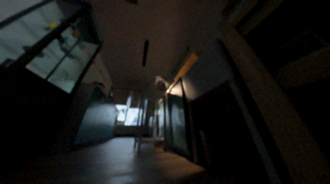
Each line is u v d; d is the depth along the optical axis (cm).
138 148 96.6
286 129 22.9
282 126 23.8
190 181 40.4
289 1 28.2
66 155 75.3
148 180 41.9
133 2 164.8
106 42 245.7
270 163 26.6
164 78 193.2
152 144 159.0
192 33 212.8
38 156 66.7
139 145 99.0
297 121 21.2
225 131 56.2
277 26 42.3
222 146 51.4
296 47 48.4
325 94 37.3
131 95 442.7
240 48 39.9
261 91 30.3
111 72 378.1
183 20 199.3
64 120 90.0
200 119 88.7
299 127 20.7
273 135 25.4
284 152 22.5
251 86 33.7
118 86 436.0
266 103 28.4
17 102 48.8
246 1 40.0
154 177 44.8
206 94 65.9
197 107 94.7
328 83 35.7
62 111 85.2
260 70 31.3
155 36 235.7
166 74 401.4
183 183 39.0
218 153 50.4
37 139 62.9
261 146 29.7
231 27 47.4
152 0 164.2
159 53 290.7
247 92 63.8
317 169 16.9
